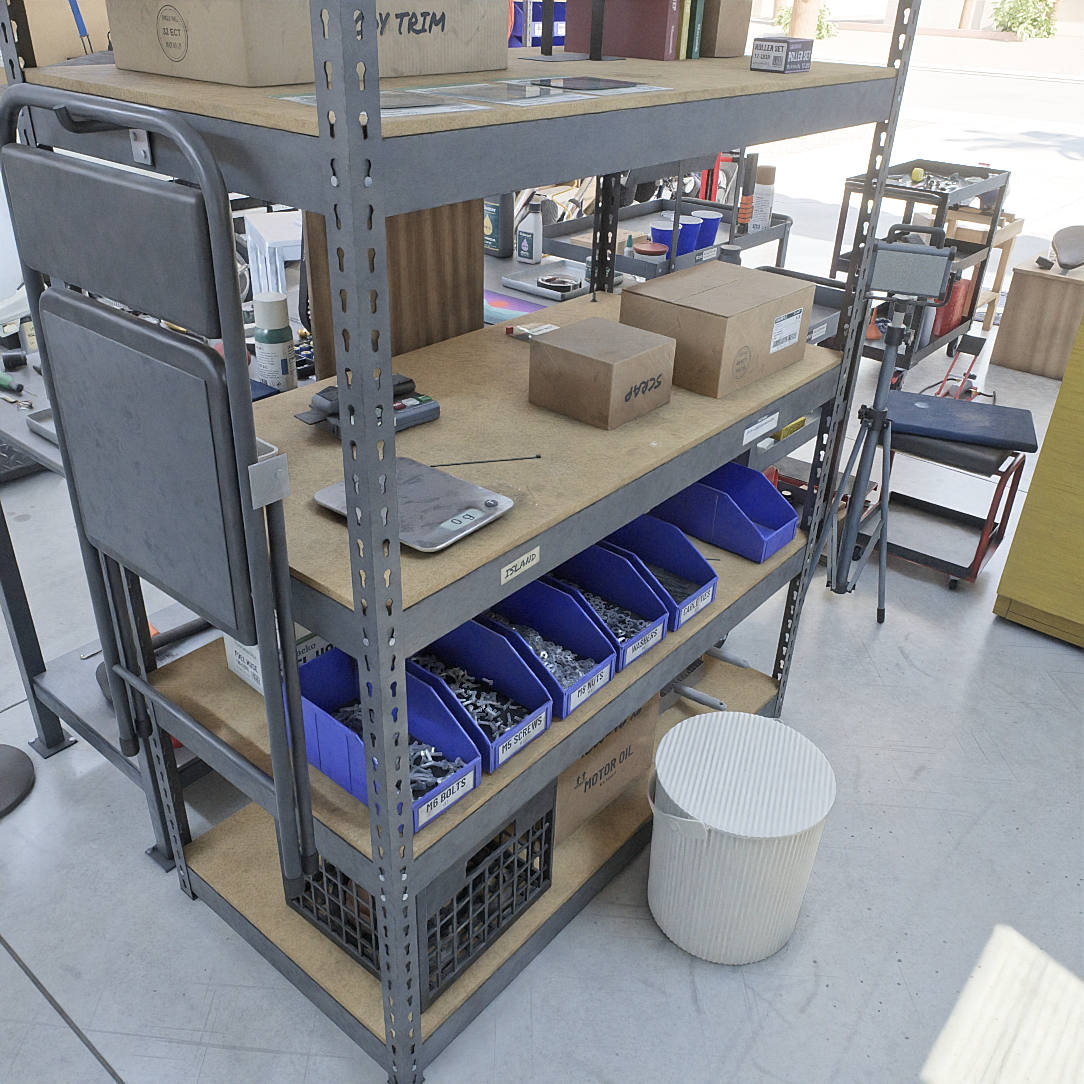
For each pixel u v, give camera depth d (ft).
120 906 5.958
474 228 6.441
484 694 5.111
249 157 3.054
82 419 3.976
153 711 5.286
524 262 8.579
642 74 4.519
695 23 5.403
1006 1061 5.287
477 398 5.384
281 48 3.542
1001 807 6.928
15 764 6.853
